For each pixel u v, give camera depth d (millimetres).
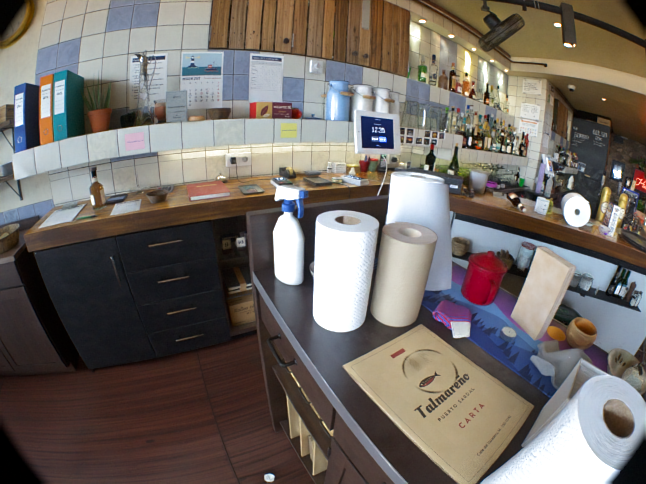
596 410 118
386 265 530
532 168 2937
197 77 1240
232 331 1641
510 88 2914
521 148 2819
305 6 1333
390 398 388
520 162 2849
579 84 2052
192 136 1106
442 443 302
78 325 1046
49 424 718
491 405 352
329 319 537
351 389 412
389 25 1650
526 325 518
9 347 779
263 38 1313
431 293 677
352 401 389
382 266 542
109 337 1169
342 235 461
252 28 1256
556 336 487
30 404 746
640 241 1009
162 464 831
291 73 1493
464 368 437
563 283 425
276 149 1790
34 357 907
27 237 768
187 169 1537
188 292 1351
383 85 1842
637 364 267
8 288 758
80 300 1027
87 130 1024
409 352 484
